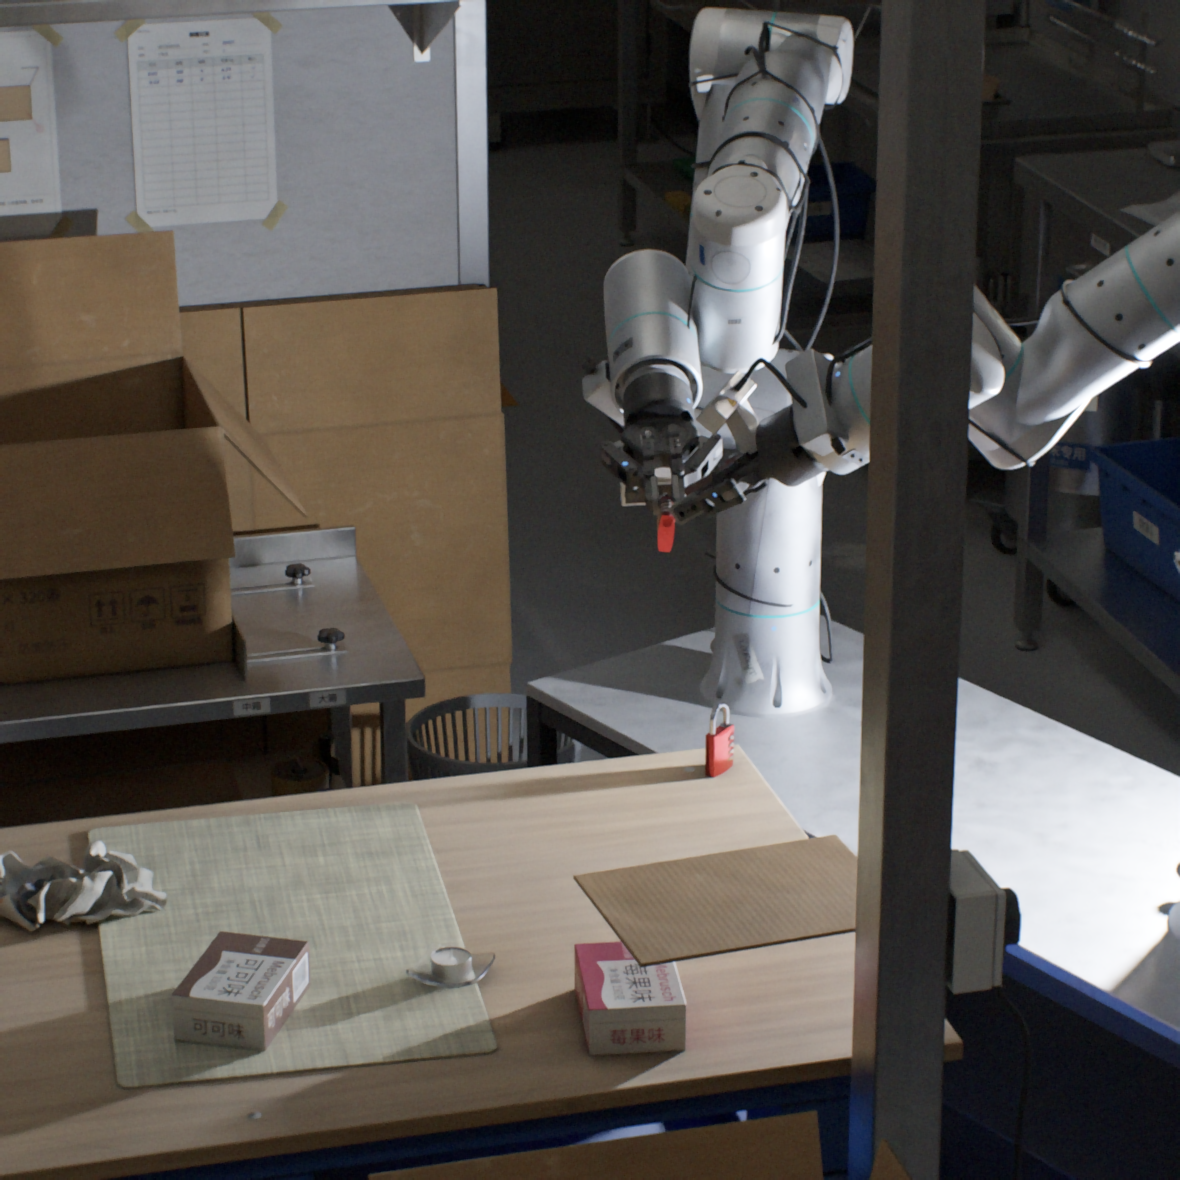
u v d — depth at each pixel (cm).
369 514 507.3
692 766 354.6
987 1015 386.6
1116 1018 330.9
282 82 487.6
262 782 496.1
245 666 453.4
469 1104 288.8
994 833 364.9
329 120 491.4
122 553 442.8
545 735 405.6
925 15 239.1
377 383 502.2
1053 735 389.5
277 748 513.2
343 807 344.7
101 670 456.2
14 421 477.5
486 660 518.4
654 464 345.1
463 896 326.1
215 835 338.6
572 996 306.9
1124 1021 330.1
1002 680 562.3
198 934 318.2
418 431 505.8
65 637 453.1
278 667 458.9
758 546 389.0
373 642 467.3
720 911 301.6
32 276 472.6
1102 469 555.8
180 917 321.6
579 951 305.2
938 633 257.0
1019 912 269.6
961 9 239.7
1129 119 613.5
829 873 308.7
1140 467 563.5
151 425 483.0
